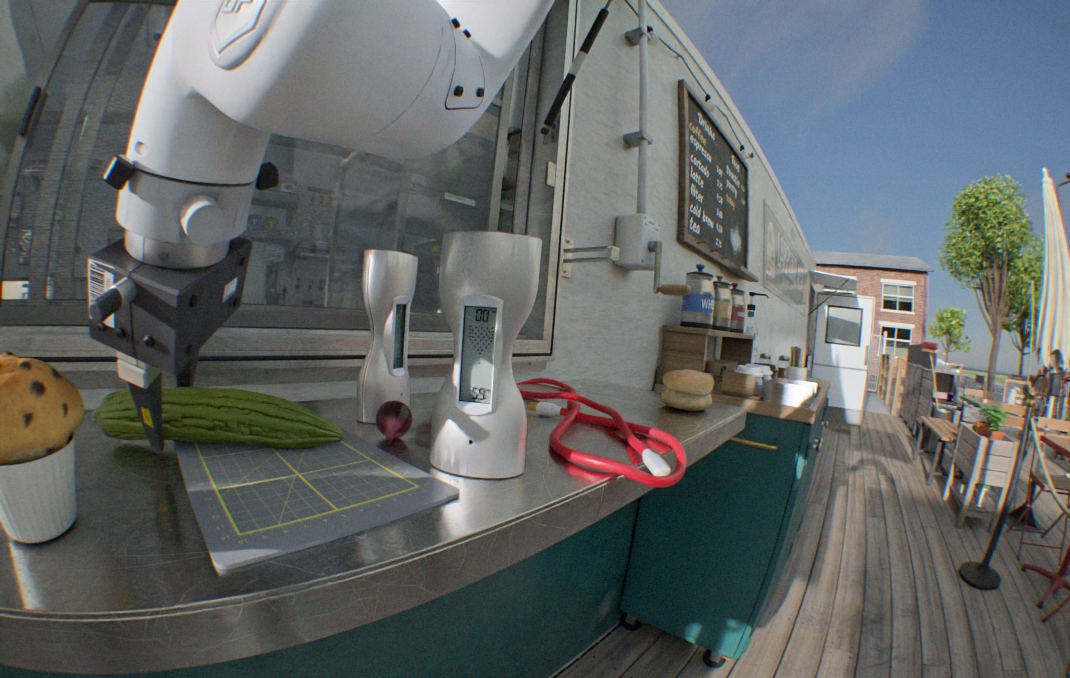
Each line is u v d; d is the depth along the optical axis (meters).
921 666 0.650
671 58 1.073
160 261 0.126
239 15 0.060
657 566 1.084
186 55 0.079
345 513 0.163
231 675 0.339
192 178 0.115
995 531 0.931
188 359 0.149
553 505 0.210
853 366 4.457
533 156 0.709
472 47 0.148
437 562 0.155
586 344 0.862
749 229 1.790
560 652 0.960
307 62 0.072
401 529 0.163
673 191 1.112
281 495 0.166
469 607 0.686
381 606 0.135
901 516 1.806
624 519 1.102
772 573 0.845
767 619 1.162
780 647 0.994
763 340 2.207
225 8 0.060
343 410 0.347
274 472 0.189
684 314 1.094
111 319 0.115
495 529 0.180
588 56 0.768
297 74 0.074
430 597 0.153
